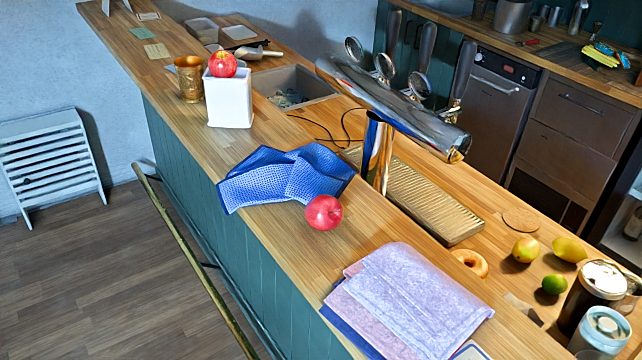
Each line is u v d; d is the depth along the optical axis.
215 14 2.613
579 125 2.216
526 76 2.338
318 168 1.178
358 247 0.970
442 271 0.902
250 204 1.054
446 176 1.449
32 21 2.134
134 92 2.577
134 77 1.562
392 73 1.111
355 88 1.137
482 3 2.877
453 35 2.636
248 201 1.055
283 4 2.815
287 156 1.192
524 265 1.167
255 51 2.084
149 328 2.032
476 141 2.744
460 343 0.766
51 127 2.258
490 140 2.656
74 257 2.334
